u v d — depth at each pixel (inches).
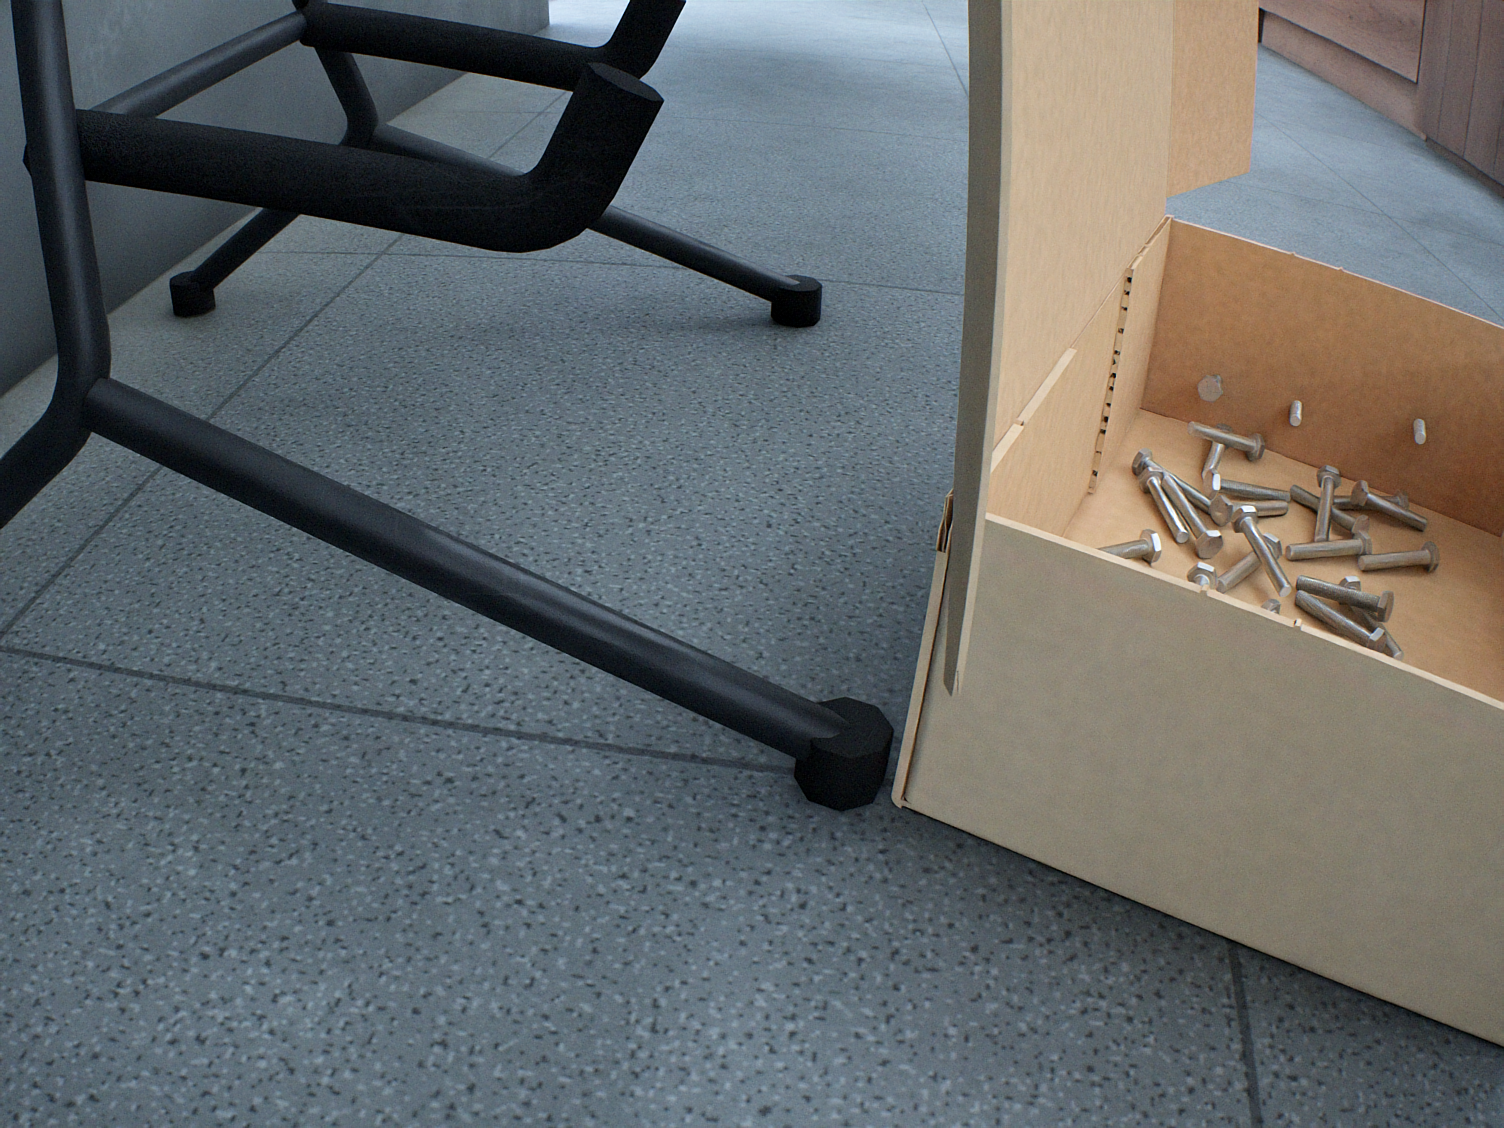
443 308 25.07
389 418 20.85
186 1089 9.99
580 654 12.61
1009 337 10.73
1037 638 10.45
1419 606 14.61
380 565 12.67
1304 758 9.05
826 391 21.08
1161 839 10.47
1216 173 18.65
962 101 43.15
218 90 29.21
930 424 19.93
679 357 22.47
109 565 17.36
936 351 22.50
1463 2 38.46
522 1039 10.43
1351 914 9.28
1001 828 11.75
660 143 36.52
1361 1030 9.19
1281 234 30.16
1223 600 9.02
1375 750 8.51
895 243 27.98
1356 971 9.45
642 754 13.55
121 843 12.63
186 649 15.56
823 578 16.25
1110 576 9.66
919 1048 9.98
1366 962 9.34
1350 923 9.32
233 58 16.58
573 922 11.57
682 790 13.04
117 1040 10.43
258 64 31.02
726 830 12.49
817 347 22.72
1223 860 10.08
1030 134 10.01
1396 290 15.78
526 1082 10.03
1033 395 12.13
